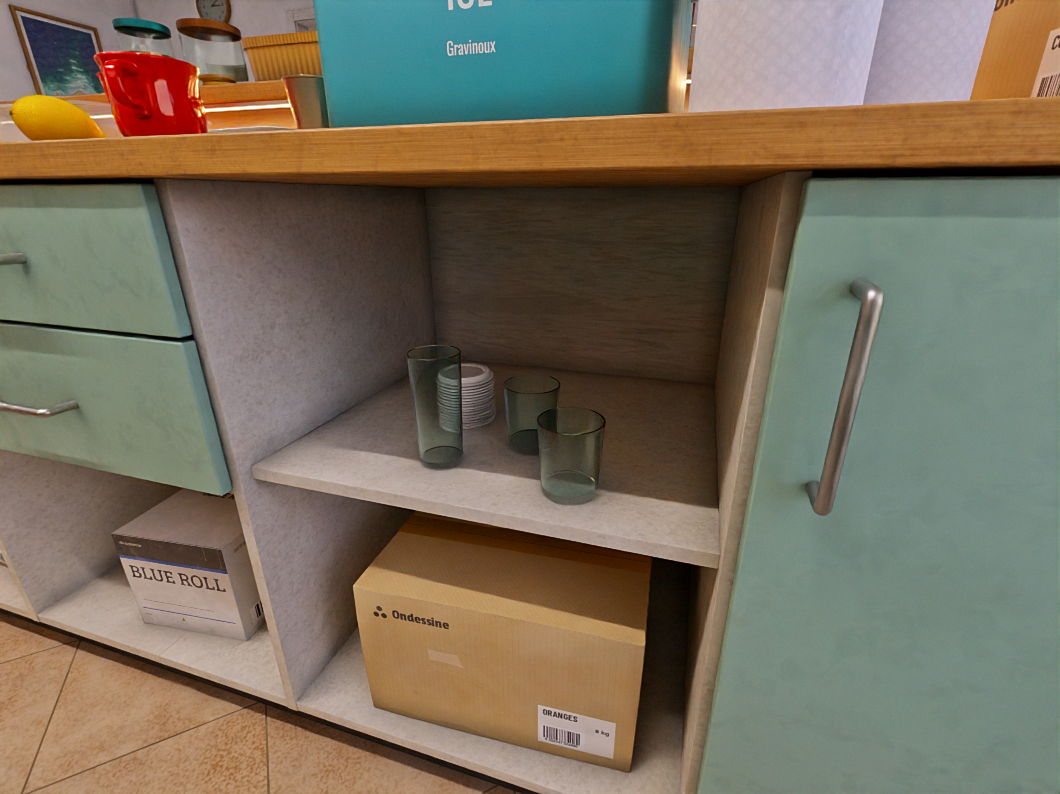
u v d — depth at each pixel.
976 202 0.312
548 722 0.693
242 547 0.869
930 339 0.345
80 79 3.842
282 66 0.945
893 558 0.406
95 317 0.587
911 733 0.456
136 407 0.621
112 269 0.552
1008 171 0.355
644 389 0.922
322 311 0.750
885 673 0.443
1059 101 0.277
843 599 0.431
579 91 0.444
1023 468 0.356
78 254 0.560
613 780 0.683
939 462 0.370
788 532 0.424
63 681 0.942
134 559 0.875
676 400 0.872
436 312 1.071
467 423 0.761
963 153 0.297
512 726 0.713
